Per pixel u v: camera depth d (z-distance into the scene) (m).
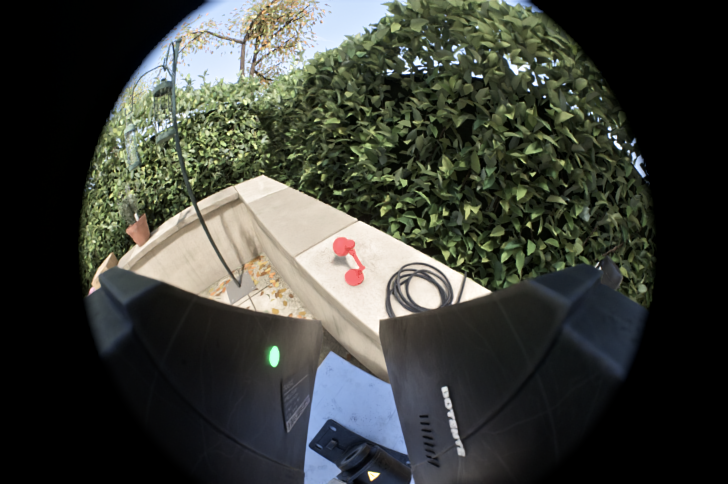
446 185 0.495
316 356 0.067
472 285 0.359
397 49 0.369
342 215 0.591
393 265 0.408
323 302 0.534
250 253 1.130
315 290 0.530
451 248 0.561
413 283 0.366
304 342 0.052
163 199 0.660
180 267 0.670
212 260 0.878
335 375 0.273
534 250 0.336
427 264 0.402
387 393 0.248
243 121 0.911
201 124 0.625
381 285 0.360
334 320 0.558
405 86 0.480
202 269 0.825
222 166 0.999
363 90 0.480
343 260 0.416
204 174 0.918
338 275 0.378
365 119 0.578
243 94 0.753
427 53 0.306
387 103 0.494
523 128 0.230
